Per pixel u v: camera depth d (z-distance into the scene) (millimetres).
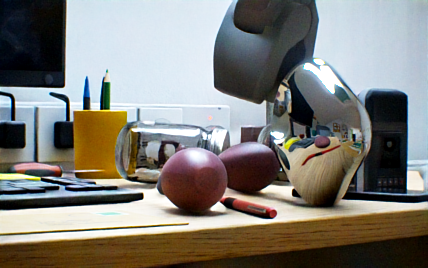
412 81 2070
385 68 2013
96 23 1566
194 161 859
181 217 838
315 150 925
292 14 1041
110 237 711
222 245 778
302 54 1082
